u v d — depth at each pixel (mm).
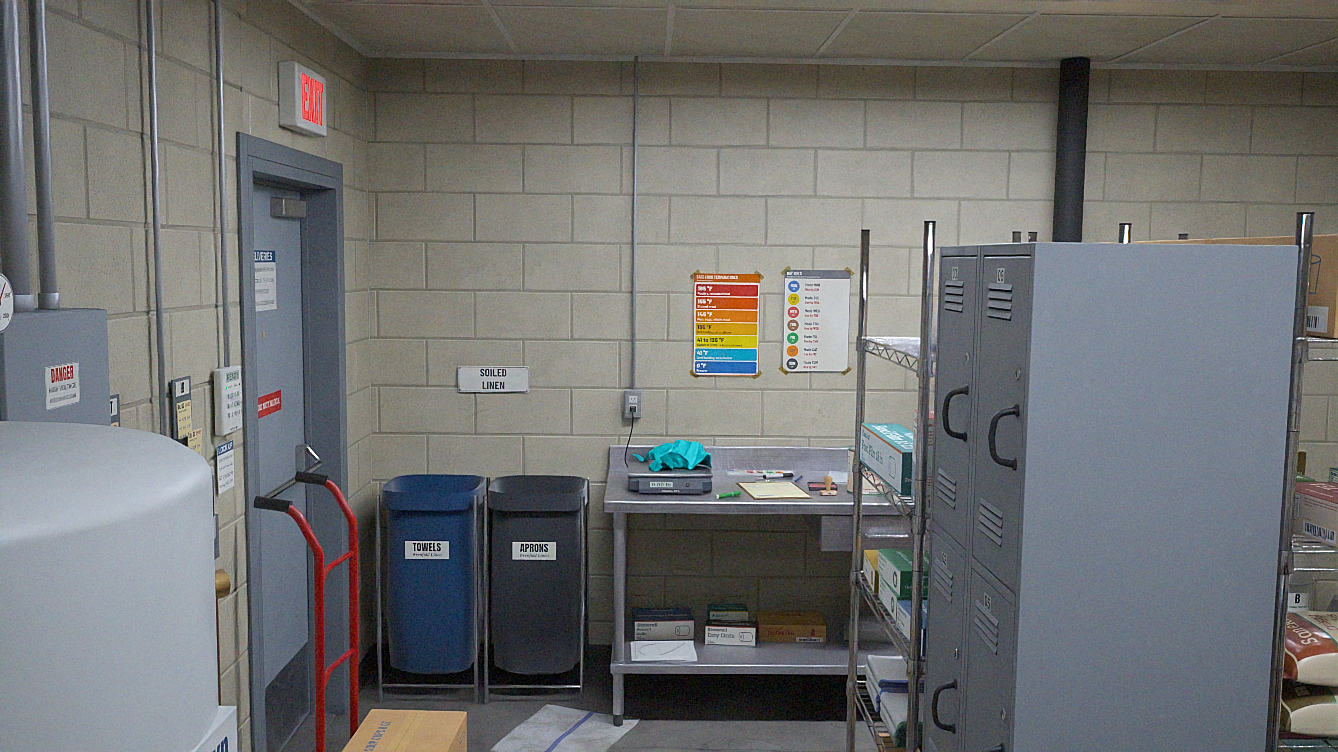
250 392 3387
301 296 4326
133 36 2623
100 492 1029
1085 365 1852
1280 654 1933
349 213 4543
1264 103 4869
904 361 4952
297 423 4292
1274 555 1890
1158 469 1872
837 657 4482
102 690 1013
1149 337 1850
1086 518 1878
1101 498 1875
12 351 1908
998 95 4844
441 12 3998
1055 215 4799
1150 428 1865
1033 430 1862
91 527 995
